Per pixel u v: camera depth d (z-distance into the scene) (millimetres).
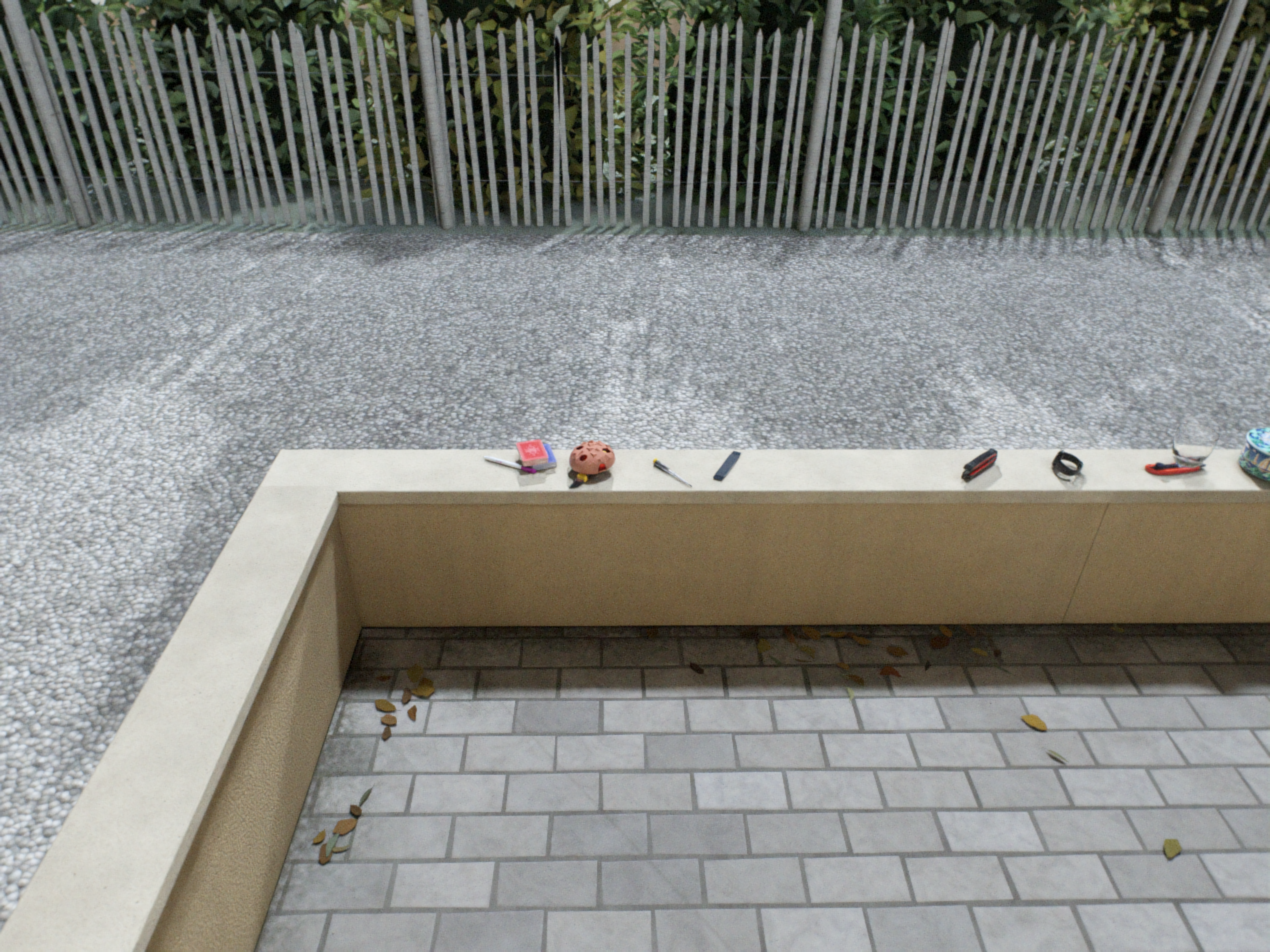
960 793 1934
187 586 2469
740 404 3380
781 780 1954
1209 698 2172
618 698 2148
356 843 1814
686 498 2105
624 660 2251
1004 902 1728
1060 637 2342
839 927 1681
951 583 2293
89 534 2659
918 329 3979
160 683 1571
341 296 4209
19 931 1199
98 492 2841
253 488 2871
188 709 1523
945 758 2011
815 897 1730
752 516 2158
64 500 2802
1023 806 1909
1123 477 2166
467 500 2095
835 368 3645
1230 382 3585
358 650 2268
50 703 2114
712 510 2145
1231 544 2239
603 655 2267
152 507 2777
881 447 3133
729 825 1860
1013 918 1701
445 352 3721
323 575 2020
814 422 3274
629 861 1789
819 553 2227
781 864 1786
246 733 1591
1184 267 4683
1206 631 2370
